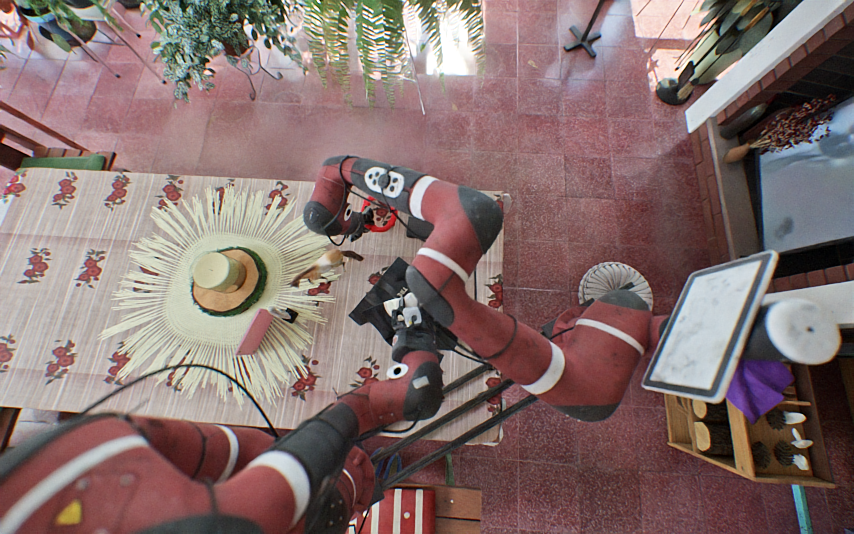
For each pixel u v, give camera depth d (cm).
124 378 100.2
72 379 100.5
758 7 163.5
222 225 112.7
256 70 224.4
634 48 223.0
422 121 211.2
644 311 64.3
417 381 60.4
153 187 117.0
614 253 186.0
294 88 219.9
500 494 156.4
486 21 231.6
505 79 218.4
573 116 210.2
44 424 168.4
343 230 84.8
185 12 154.1
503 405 103.5
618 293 66.8
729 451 136.7
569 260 185.5
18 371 101.4
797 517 151.7
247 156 207.0
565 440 161.9
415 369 63.0
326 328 103.0
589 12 231.9
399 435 94.2
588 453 160.2
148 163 207.1
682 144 203.2
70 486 24.9
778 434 125.0
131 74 225.5
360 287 106.2
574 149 203.8
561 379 57.3
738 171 180.2
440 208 57.9
